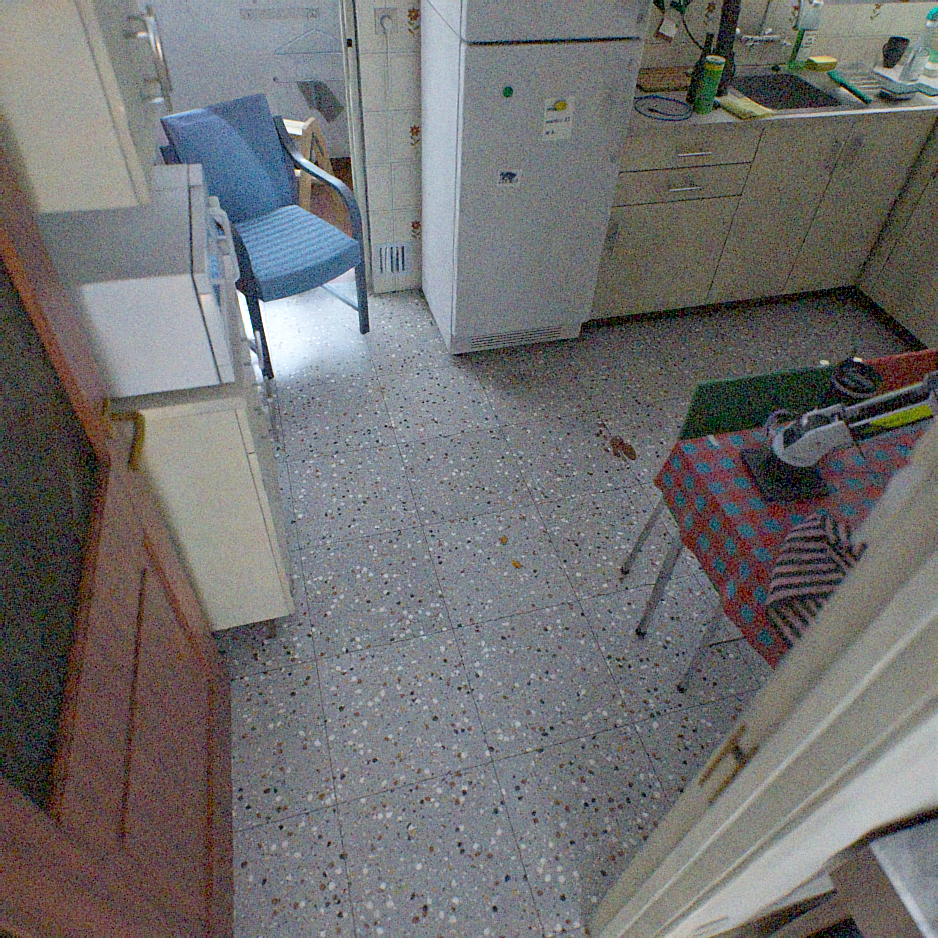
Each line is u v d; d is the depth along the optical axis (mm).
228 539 1673
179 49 3508
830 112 2652
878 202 3009
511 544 2298
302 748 1810
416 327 3098
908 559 533
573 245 2619
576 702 1933
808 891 1400
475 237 2481
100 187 1046
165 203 1377
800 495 1464
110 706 978
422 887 1607
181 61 3547
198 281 1226
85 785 854
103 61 939
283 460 2506
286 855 1639
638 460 2595
